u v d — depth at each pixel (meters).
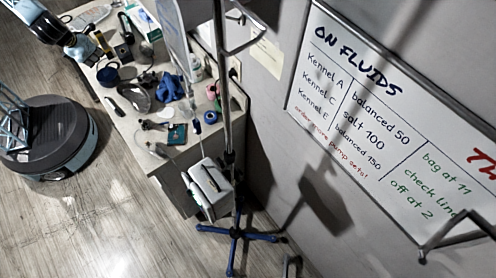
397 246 0.831
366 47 0.539
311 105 0.798
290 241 1.819
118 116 1.219
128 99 1.217
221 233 1.792
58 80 2.493
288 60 0.790
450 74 0.445
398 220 0.745
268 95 1.004
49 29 0.904
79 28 1.440
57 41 0.956
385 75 0.537
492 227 0.220
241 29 0.912
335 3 0.555
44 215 1.931
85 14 1.472
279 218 1.763
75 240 1.853
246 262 1.789
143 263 1.787
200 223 1.905
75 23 1.445
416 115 0.527
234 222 1.484
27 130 1.867
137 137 1.170
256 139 1.346
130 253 1.815
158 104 1.247
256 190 1.865
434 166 0.554
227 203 0.896
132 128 1.190
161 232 1.877
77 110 1.992
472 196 0.519
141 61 1.367
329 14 0.565
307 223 1.382
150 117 1.215
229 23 0.957
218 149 1.334
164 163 1.116
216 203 0.827
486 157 0.459
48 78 2.505
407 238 0.769
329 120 0.765
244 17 0.858
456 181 0.530
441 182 0.561
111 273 1.760
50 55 2.636
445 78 0.455
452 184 0.542
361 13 0.519
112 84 1.264
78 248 1.830
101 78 1.254
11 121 1.906
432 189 0.590
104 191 2.011
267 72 0.922
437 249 0.691
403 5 0.448
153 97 1.265
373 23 0.509
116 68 1.341
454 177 0.529
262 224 1.900
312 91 0.759
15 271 1.767
